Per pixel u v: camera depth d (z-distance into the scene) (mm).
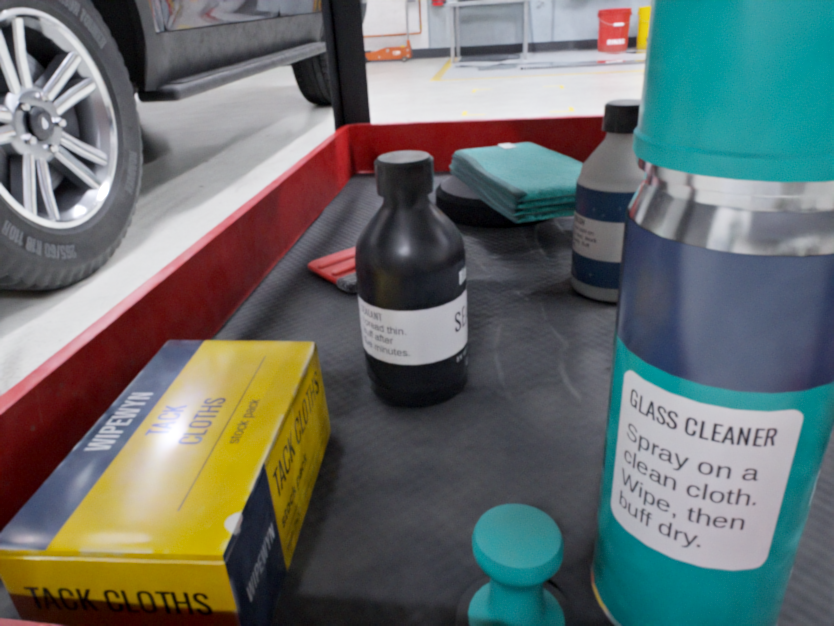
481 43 6465
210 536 203
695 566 194
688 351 168
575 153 797
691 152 150
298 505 279
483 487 300
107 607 212
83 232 1600
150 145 3281
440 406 361
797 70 132
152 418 265
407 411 358
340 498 299
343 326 457
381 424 349
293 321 469
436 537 274
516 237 596
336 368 405
